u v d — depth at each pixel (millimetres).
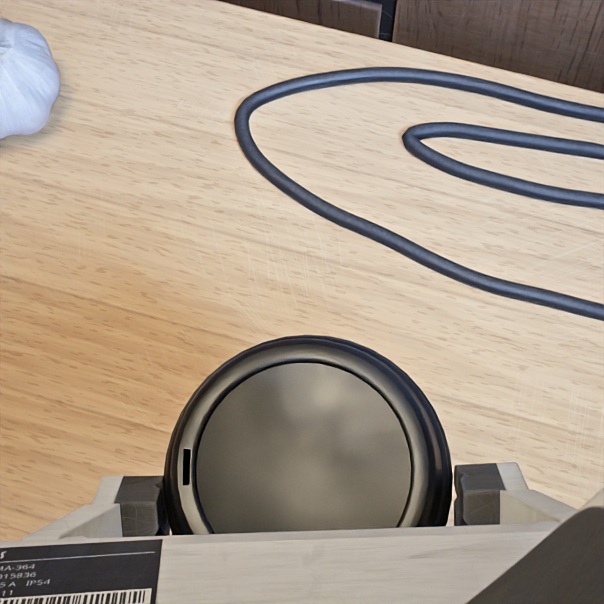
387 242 452
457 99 486
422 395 266
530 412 429
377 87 489
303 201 459
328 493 253
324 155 474
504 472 261
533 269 454
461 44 521
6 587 203
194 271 452
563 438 425
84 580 204
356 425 257
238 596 198
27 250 455
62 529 240
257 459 255
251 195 466
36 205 463
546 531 215
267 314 444
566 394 432
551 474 419
